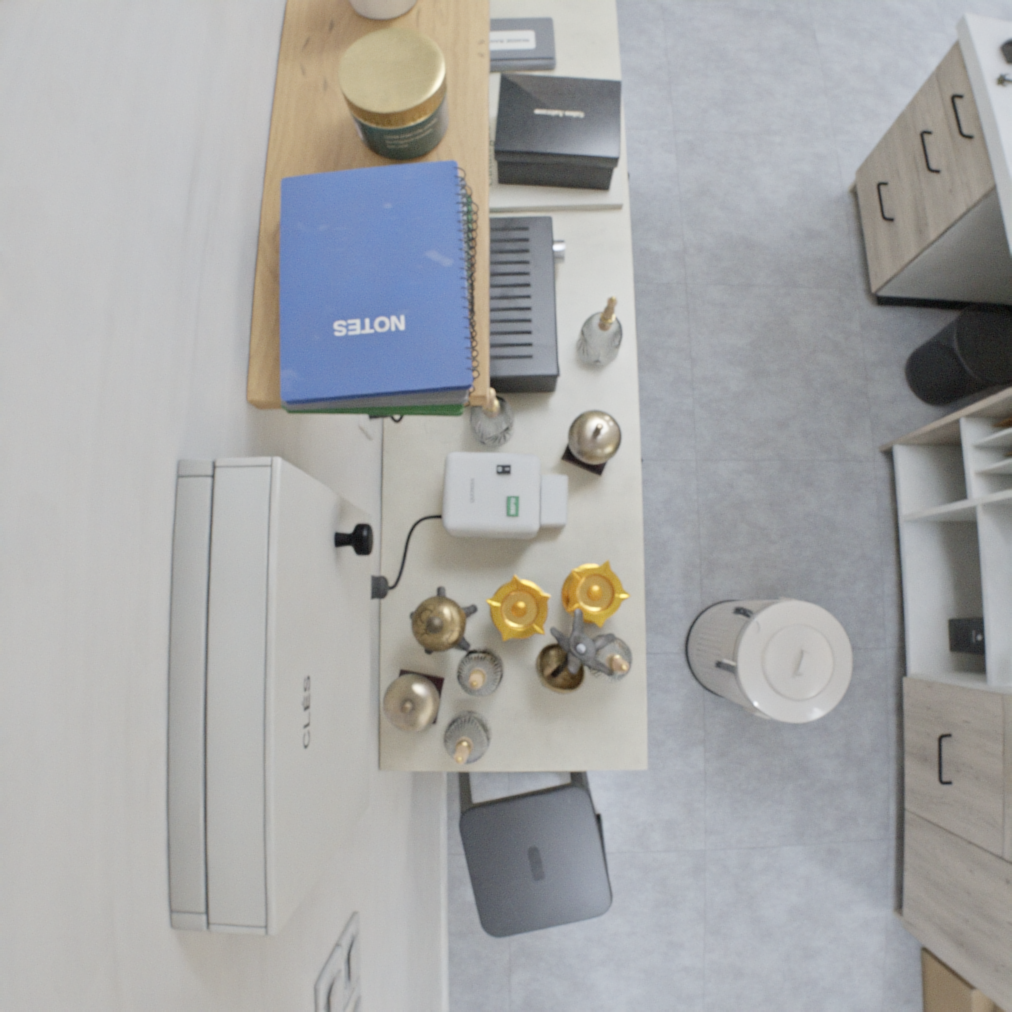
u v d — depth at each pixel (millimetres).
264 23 492
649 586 1892
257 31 479
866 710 1848
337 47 525
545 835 1195
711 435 1940
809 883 1794
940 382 1952
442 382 451
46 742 266
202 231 413
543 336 952
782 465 1929
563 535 1005
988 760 1396
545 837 1195
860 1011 1748
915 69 2089
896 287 1847
